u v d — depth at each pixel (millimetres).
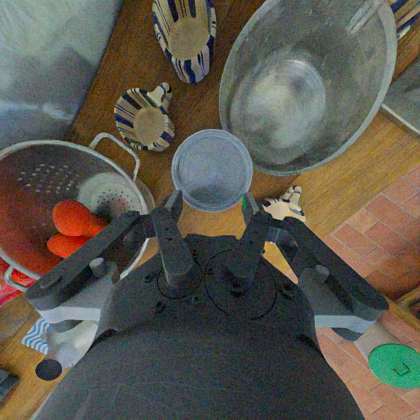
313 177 341
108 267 80
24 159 256
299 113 309
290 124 319
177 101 323
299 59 269
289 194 335
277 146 327
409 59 297
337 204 351
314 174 340
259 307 59
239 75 257
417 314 1146
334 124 265
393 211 1193
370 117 220
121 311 57
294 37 245
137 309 58
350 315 66
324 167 336
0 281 312
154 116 325
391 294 1329
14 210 285
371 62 221
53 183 309
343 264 78
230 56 212
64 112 325
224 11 292
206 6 254
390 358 1130
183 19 289
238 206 363
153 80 318
